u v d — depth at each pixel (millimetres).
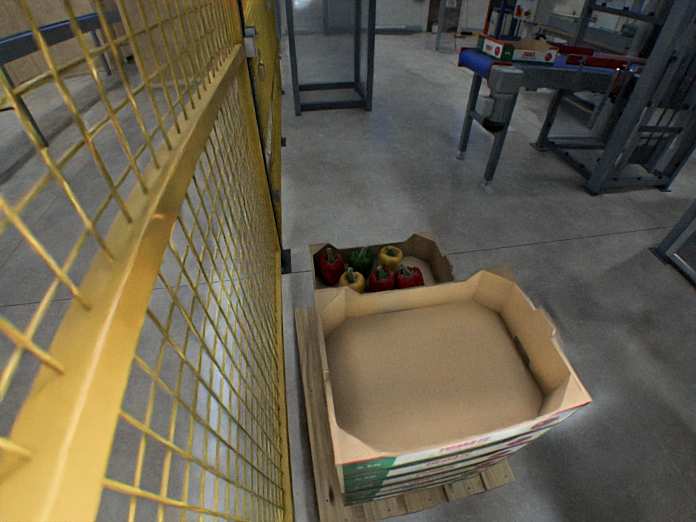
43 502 121
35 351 149
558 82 1778
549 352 524
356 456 399
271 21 2498
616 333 1392
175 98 3848
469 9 7520
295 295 1574
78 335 187
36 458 134
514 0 5200
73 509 134
